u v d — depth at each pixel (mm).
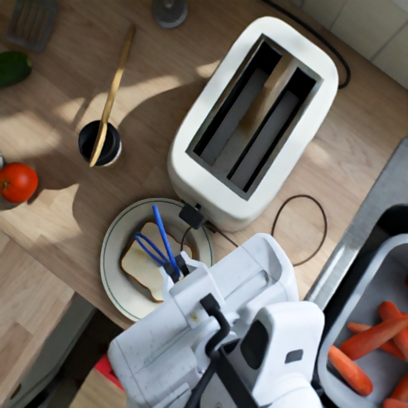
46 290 711
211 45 740
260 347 305
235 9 744
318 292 707
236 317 376
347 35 716
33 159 726
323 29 741
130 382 370
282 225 718
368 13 637
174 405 359
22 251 716
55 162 726
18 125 730
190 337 383
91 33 741
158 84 735
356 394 827
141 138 729
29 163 726
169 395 367
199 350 371
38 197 722
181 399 360
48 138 729
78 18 743
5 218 719
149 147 727
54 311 709
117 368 383
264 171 532
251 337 313
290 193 722
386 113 731
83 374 1589
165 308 407
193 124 537
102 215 720
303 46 544
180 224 705
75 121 731
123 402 688
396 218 804
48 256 715
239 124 536
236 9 744
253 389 303
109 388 689
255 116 537
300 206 720
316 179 723
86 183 723
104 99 733
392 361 864
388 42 665
